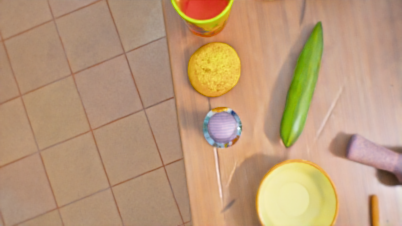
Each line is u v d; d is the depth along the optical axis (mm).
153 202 1701
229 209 709
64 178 1723
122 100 1724
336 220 699
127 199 1707
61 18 1750
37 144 1736
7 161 1738
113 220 1706
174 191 1698
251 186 709
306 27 715
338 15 713
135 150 1713
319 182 682
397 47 706
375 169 700
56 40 1748
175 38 725
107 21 1740
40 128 1736
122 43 1733
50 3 1755
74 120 1730
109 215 1708
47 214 1721
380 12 709
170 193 1699
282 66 714
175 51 724
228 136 621
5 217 1729
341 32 711
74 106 1733
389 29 707
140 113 1718
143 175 1707
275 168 657
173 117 1710
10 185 1733
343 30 711
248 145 712
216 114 624
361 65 707
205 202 711
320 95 709
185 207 1694
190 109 719
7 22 1761
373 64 706
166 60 1721
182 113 719
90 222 1710
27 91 1745
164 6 729
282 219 692
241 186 709
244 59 718
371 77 706
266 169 709
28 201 1727
